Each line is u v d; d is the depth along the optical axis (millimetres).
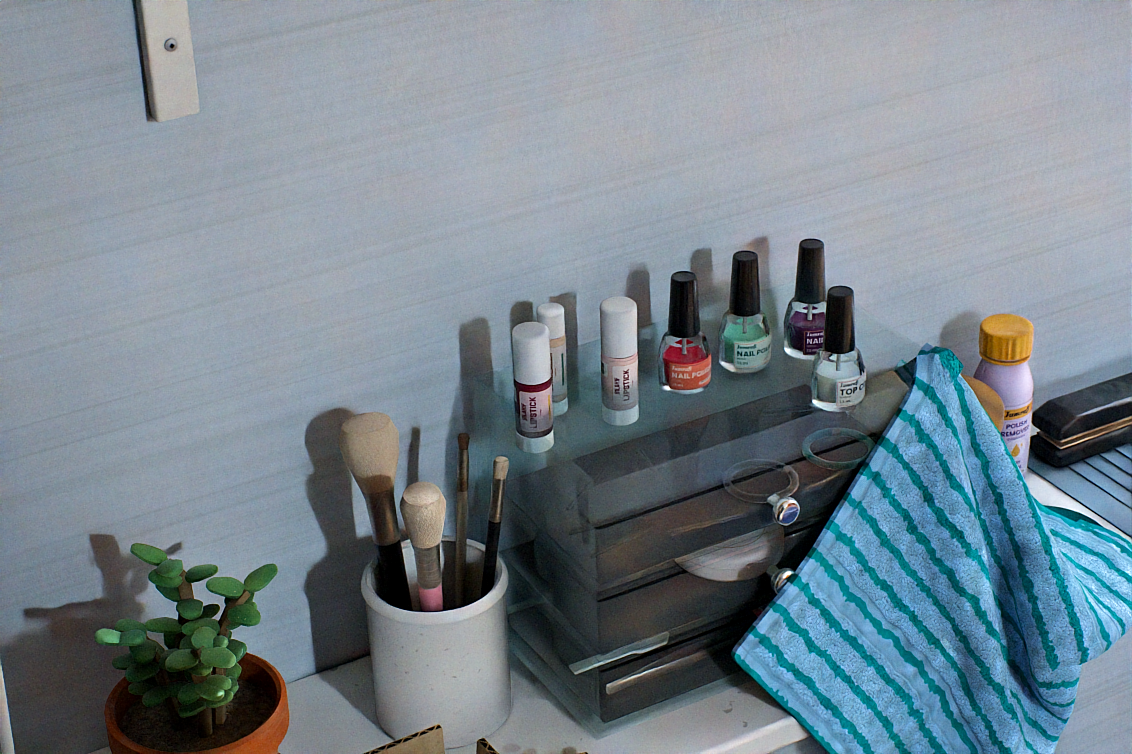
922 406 1293
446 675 1255
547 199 1293
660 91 1301
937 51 1396
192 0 1131
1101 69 1474
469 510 1361
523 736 1292
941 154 1434
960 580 1314
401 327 1279
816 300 1348
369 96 1206
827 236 1414
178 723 1190
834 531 1290
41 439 1193
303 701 1327
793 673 1296
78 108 1125
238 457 1261
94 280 1169
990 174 1463
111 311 1182
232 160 1180
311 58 1179
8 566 1215
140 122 1145
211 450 1250
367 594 1255
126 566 1253
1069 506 1486
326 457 1291
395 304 1271
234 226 1198
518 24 1234
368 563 1282
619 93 1287
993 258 1497
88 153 1138
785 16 1324
